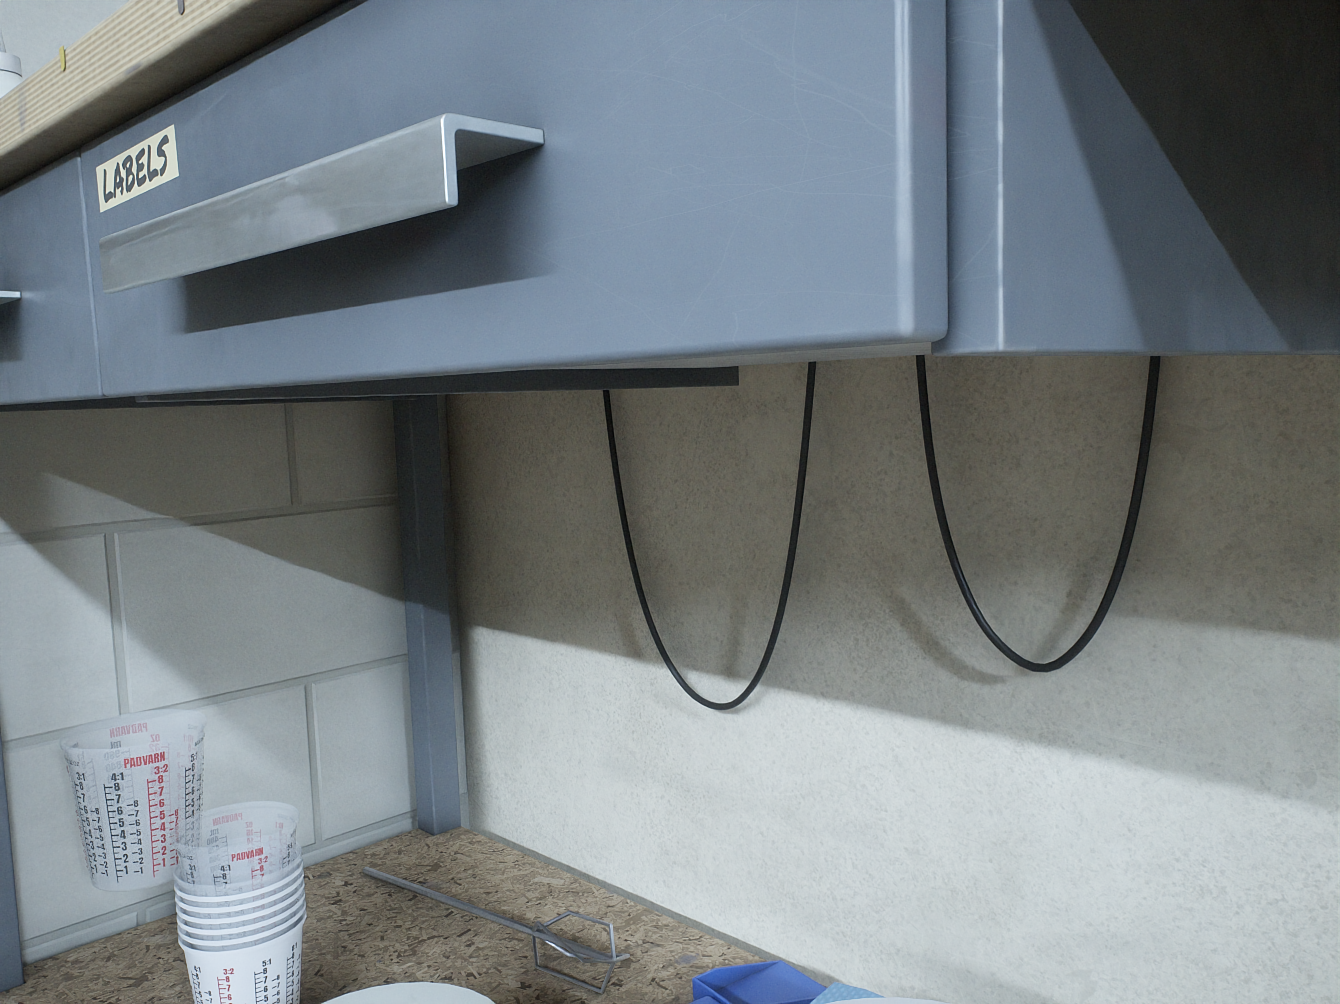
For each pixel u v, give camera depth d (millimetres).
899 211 232
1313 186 387
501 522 1359
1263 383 736
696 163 271
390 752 1383
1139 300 290
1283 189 365
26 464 1082
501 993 985
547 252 315
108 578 1141
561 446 1262
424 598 1324
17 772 1090
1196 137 311
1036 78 245
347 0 378
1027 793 888
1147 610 805
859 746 1002
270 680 1268
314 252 410
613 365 737
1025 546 868
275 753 1276
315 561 1300
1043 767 876
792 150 250
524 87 315
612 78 289
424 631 1327
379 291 381
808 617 1030
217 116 455
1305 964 754
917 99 231
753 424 1054
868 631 983
